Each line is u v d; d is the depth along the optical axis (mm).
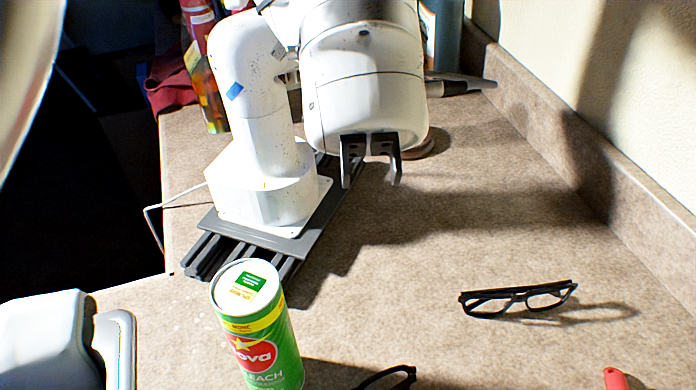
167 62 1174
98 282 1949
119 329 679
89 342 669
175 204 851
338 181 801
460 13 899
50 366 648
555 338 618
